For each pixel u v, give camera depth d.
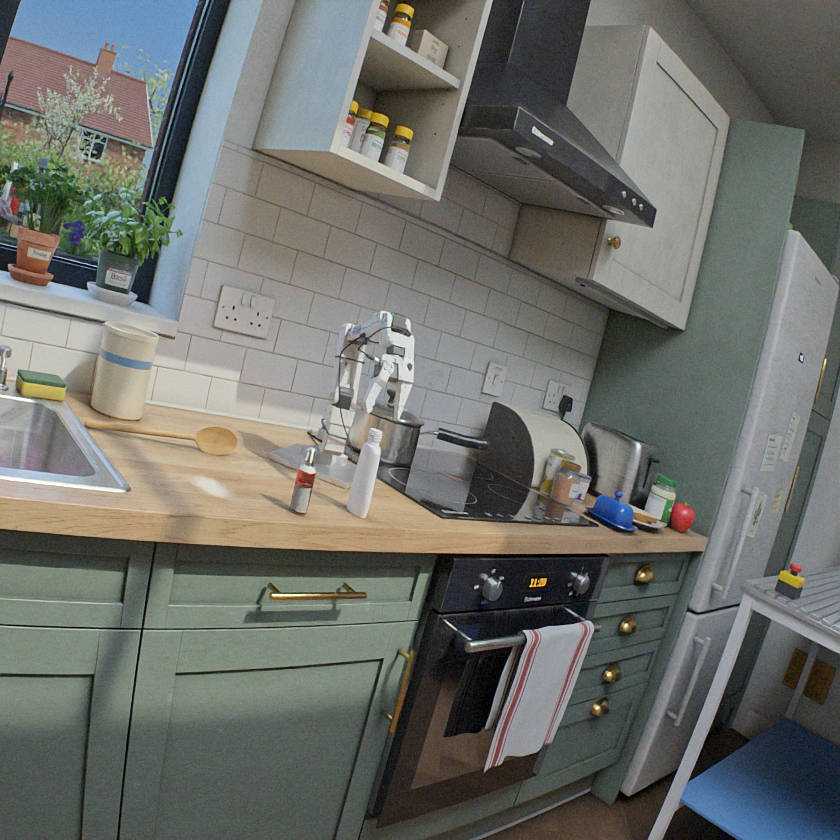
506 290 2.225
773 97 2.985
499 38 1.712
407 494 1.536
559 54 1.790
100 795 1.058
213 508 1.076
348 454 1.717
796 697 2.871
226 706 1.203
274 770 1.315
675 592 2.268
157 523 0.984
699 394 2.316
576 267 2.006
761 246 2.185
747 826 1.939
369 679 1.422
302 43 1.476
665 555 2.139
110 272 1.485
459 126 1.533
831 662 2.934
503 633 1.594
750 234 2.216
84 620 0.980
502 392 2.330
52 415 1.255
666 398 2.406
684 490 2.322
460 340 2.151
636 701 2.307
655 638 2.261
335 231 1.776
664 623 2.276
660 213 2.127
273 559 1.185
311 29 1.458
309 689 1.322
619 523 1.893
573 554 1.736
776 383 2.251
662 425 2.408
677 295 2.304
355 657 1.369
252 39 1.500
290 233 1.696
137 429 1.268
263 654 1.220
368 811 1.559
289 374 1.797
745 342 2.207
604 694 2.122
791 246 2.146
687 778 2.023
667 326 2.386
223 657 1.165
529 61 1.728
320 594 1.215
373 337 1.457
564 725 2.005
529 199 2.024
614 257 2.020
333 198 1.747
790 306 2.194
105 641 1.011
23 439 1.250
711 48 2.701
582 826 2.198
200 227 1.544
